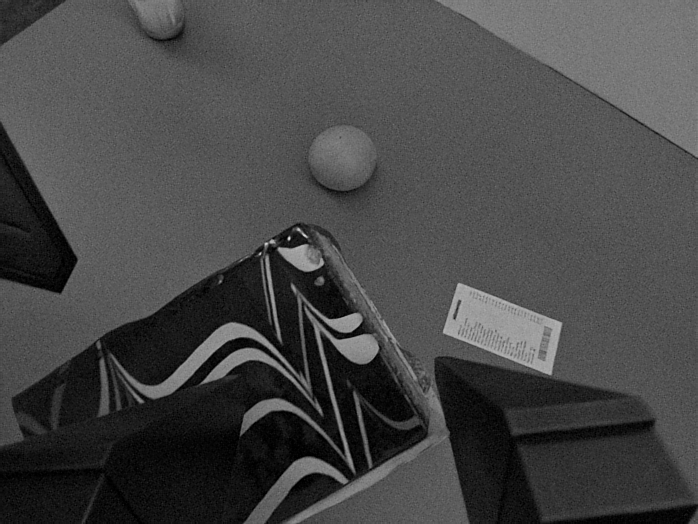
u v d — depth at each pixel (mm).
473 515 121
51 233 122
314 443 171
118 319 491
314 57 647
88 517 75
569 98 664
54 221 122
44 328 480
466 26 697
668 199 616
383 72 648
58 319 485
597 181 615
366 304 221
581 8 591
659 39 561
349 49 658
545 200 596
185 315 184
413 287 536
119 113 585
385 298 528
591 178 616
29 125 567
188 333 182
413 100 635
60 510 76
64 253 127
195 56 629
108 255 516
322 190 571
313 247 181
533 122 641
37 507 77
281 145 589
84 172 550
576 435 79
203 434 129
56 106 580
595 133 645
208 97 606
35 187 115
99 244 519
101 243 520
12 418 446
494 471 94
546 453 77
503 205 587
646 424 78
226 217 546
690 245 593
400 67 655
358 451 169
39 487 80
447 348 513
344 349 174
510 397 92
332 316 177
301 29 664
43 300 491
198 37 642
